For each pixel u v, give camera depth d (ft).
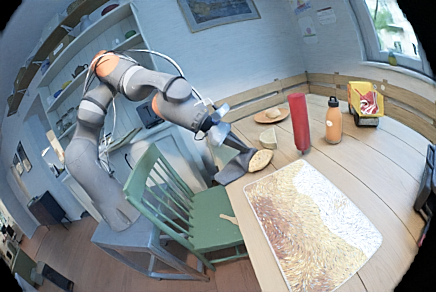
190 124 1.464
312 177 1.097
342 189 0.832
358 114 1.219
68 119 3.752
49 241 4.098
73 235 4.593
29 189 4.525
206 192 2.926
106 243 1.508
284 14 3.338
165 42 3.505
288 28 3.589
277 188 1.190
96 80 3.504
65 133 3.407
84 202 3.670
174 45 3.586
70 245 3.890
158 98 1.401
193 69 3.966
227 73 4.134
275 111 2.402
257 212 1.065
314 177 1.085
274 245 0.763
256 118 2.685
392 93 1.144
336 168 1.033
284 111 2.512
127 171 3.378
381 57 1.173
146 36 3.119
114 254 1.826
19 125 2.977
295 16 3.085
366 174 0.763
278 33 3.674
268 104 4.515
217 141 1.394
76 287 1.768
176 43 3.568
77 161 1.280
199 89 4.235
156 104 1.448
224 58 3.932
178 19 3.239
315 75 3.772
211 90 4.292
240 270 2.336
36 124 4.309
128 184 1.407
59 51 2.198
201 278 2.077
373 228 0.398
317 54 3.302
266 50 3.921
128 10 2.551
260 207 1.096
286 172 1.304
